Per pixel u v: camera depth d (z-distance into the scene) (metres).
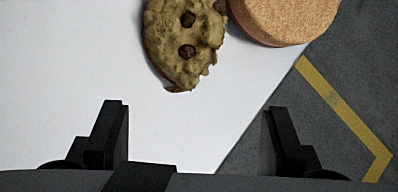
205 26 0.355
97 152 0.153
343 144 1.566
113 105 0.183
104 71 0.362
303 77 1.523
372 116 1.617
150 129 0.372
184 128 0.383
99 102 0.359
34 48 0.344
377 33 1.643
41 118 0.343
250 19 0.384
